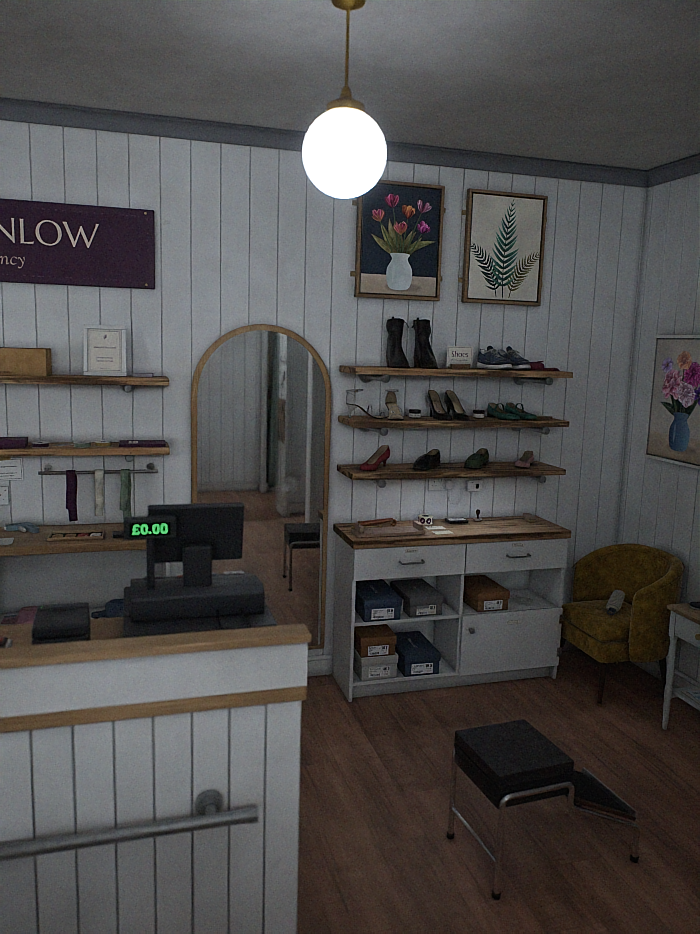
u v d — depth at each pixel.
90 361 3.442
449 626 4.046
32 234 3.362
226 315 3.682
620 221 4.219
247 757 1.945
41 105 3.263
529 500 4.335
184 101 3.193
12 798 1.788
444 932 2.332
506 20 2.314
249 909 2.016
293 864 2.033
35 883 1.839
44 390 3.499
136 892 1.916
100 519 3.664
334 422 3.926
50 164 3.358
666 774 3.245
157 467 3.702
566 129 3.432
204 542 2.169
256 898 2.017
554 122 3.332
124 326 3.475
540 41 2.463
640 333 4.316
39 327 3.451
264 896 2.025
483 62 2.659
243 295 3.690
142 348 3.594
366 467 3.760
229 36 2.498
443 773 3.202
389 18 2.324
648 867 2.654
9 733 1.762
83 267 3.443
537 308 4.157
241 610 2.140
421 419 3.840
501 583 4.342
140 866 1.908
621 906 2.463
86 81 2.980
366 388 3.947
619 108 3.115
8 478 3.511
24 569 3.586
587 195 4.136
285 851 2.020
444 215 3.920
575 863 2.664
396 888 2.515
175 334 3.627
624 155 3.853
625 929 2.366
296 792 2.001
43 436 3.529
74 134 3.367
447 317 4.014
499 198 3.959
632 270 4.290
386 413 4.001
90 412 3.572
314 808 2.934
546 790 2.480
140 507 3.709
